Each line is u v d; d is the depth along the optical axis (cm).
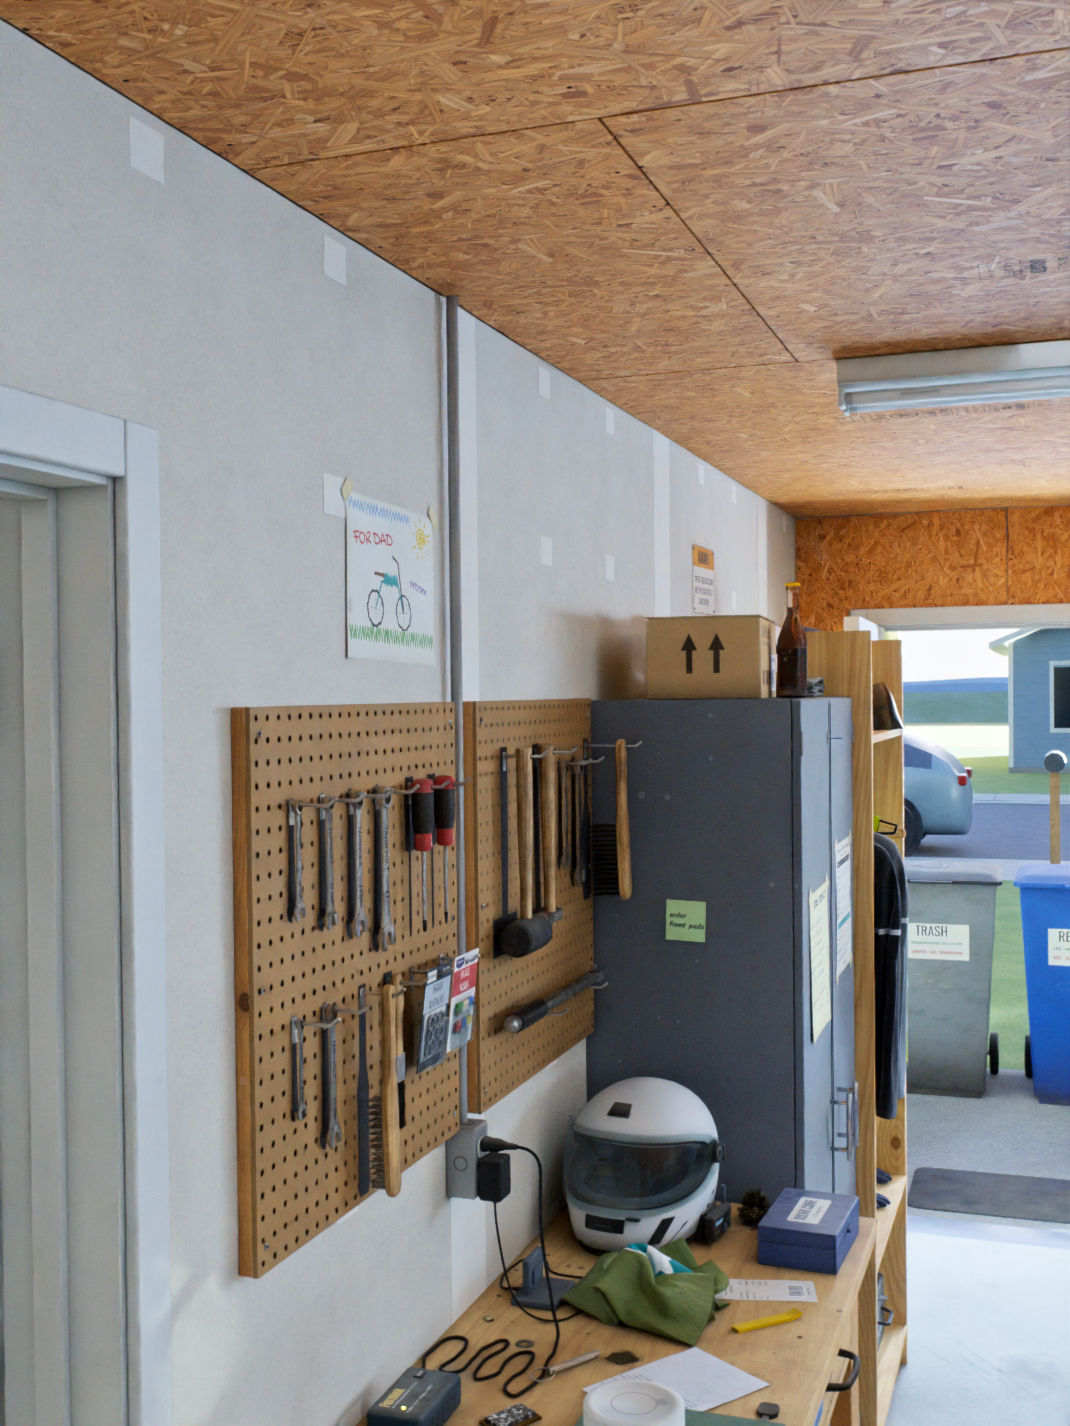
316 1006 177.1
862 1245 251.4
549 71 141.1
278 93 145.6
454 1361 209.5
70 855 145.2
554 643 268.7
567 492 276.3
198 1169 157.3
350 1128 185.3
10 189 130.0
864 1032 337.3
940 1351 411.1
